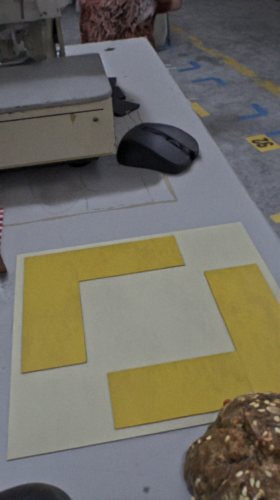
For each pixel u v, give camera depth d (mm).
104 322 444
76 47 1130
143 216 575
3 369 411
